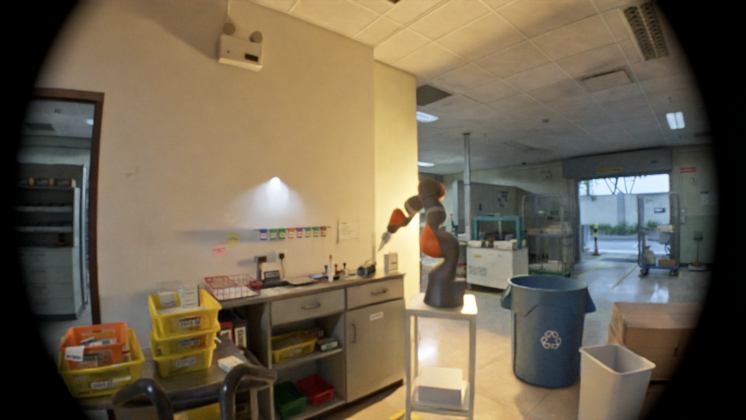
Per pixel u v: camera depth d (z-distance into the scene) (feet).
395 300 7.506
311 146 7.668
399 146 10.364
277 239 7.039
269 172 6.978
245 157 6.653
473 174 35.781
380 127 9.863
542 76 10.769
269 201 6.954
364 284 6.960
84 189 13.456
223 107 6.385
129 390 1.686
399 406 6.752
